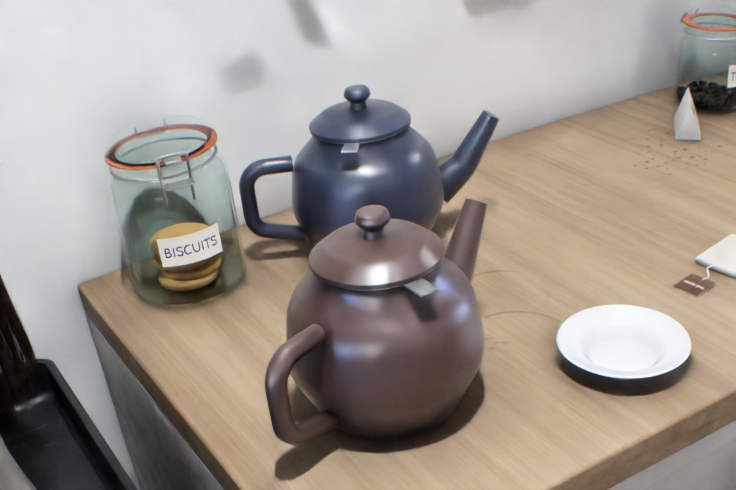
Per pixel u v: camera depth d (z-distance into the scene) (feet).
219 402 2.157
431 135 3.026
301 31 2.612
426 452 1.944
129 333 2.436
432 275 1.807
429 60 2.869
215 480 2.109
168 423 2.310
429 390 1.842
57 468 2.449
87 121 2.451
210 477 2.139
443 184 2.532
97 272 2.704
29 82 2.317
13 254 2.545
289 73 2.666
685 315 2.226
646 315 2.150
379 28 2.726
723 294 2.281
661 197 2.711
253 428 2.069
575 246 2.531
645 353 2.096
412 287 1.754
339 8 2.629
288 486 1.912
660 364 2.015
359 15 2.671
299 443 1.875
